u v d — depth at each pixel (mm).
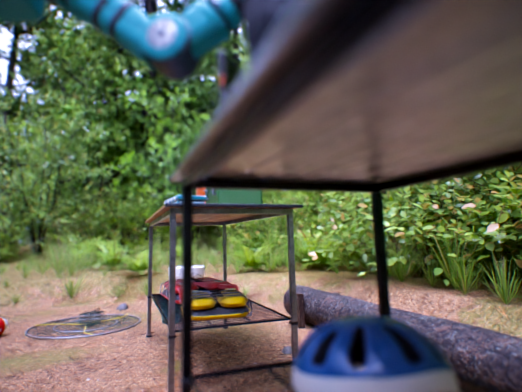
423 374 600
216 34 674
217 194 1578
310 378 652
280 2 474
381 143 594
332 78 352
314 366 657
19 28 11339
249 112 419
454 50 303
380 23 222
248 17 510
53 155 7938
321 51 269
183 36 656
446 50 303
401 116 464
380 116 462
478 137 574
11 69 11106
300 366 679
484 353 1290
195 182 796
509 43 296
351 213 2837
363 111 441
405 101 413
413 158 715
